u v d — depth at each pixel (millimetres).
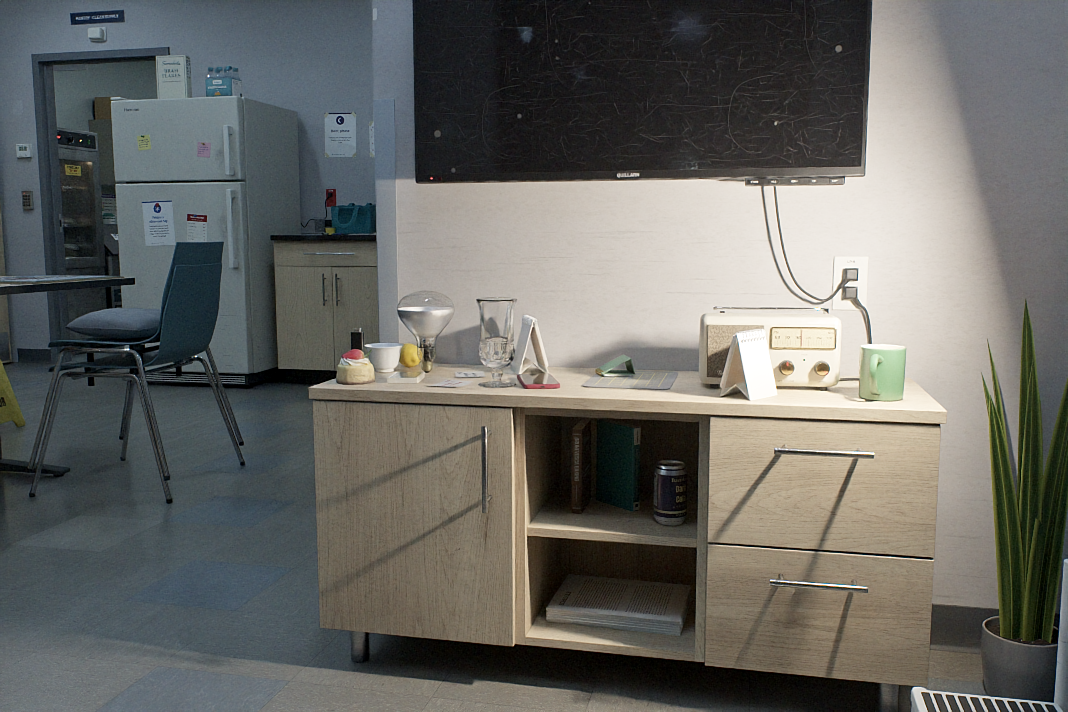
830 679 1936
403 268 2253
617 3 1994
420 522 1889
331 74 6060
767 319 1842
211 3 6187
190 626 2206
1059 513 1800
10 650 2079
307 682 1928
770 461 1719
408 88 2197
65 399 5288
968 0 1912
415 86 2115
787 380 1847
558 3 2022
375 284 5550
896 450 1667
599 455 2041
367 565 1927
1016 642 1792
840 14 1899
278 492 3359
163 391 5555
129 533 2898
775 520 1729
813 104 1931
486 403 1826
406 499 1890
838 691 1885
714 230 2079
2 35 6566
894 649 1709
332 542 1939
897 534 1684
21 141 6634
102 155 8387
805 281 2049
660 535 1819
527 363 2095
